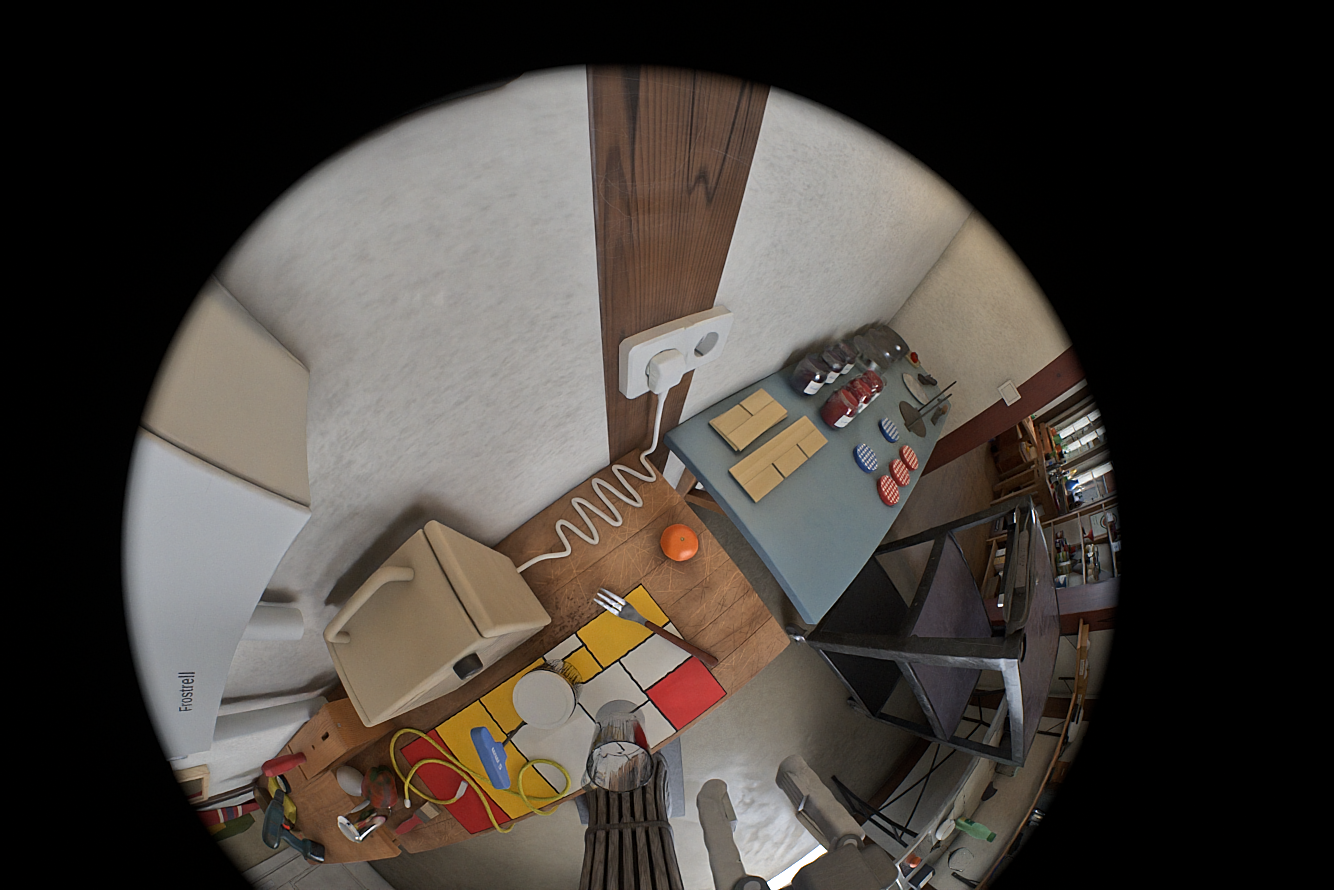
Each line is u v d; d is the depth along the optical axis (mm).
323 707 260
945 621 580
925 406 490
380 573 181
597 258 133
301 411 66
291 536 57
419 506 247
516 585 351
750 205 111
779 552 447
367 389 118
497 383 194
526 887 934
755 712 1169
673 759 1015
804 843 981
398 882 825
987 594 1076
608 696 397
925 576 633
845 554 447
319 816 297
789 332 377
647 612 420
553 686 313
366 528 210
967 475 1446
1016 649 196
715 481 468
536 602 387
